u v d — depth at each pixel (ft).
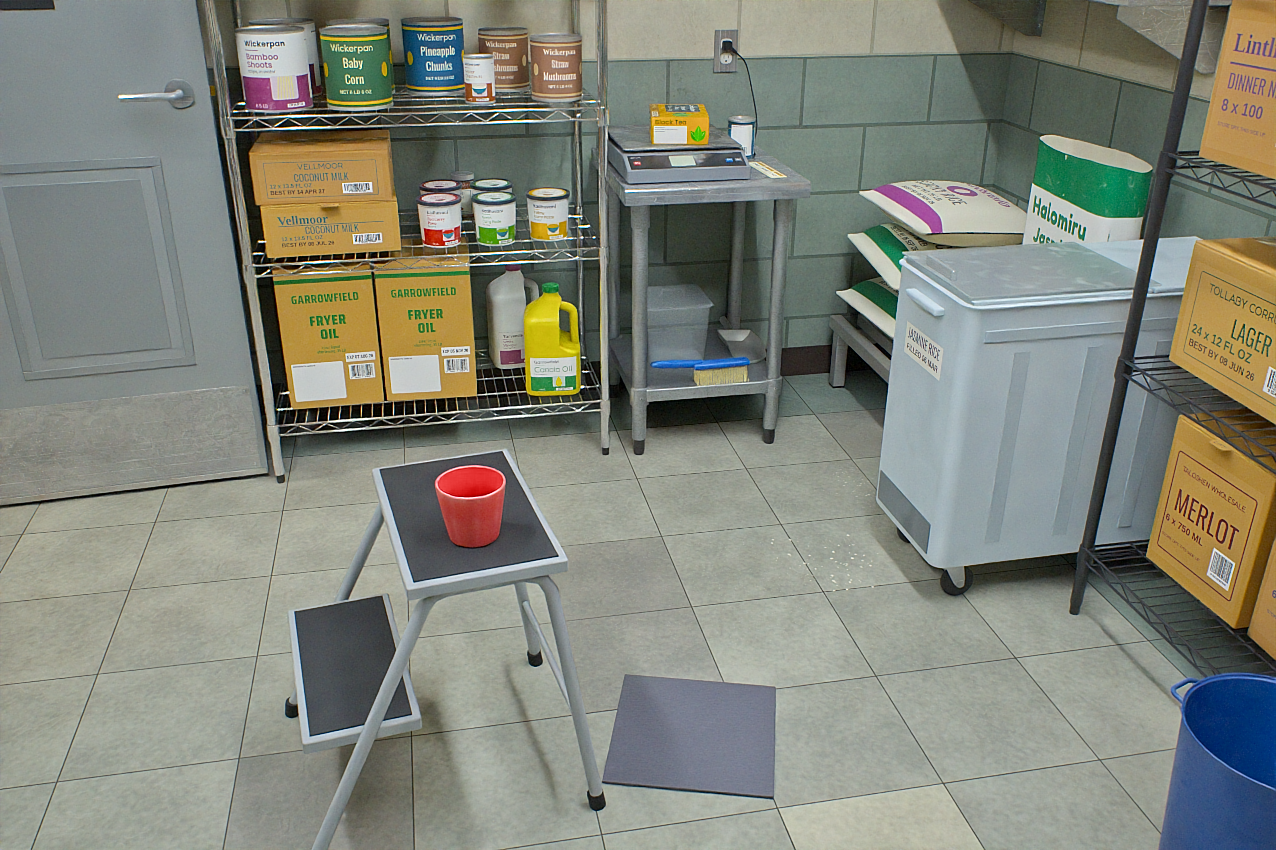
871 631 7.732
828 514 9.210
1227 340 6.524
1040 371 7.295
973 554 7.824
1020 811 6.205
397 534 5.725
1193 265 6.773
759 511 9.248
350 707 5.724
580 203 10.550
